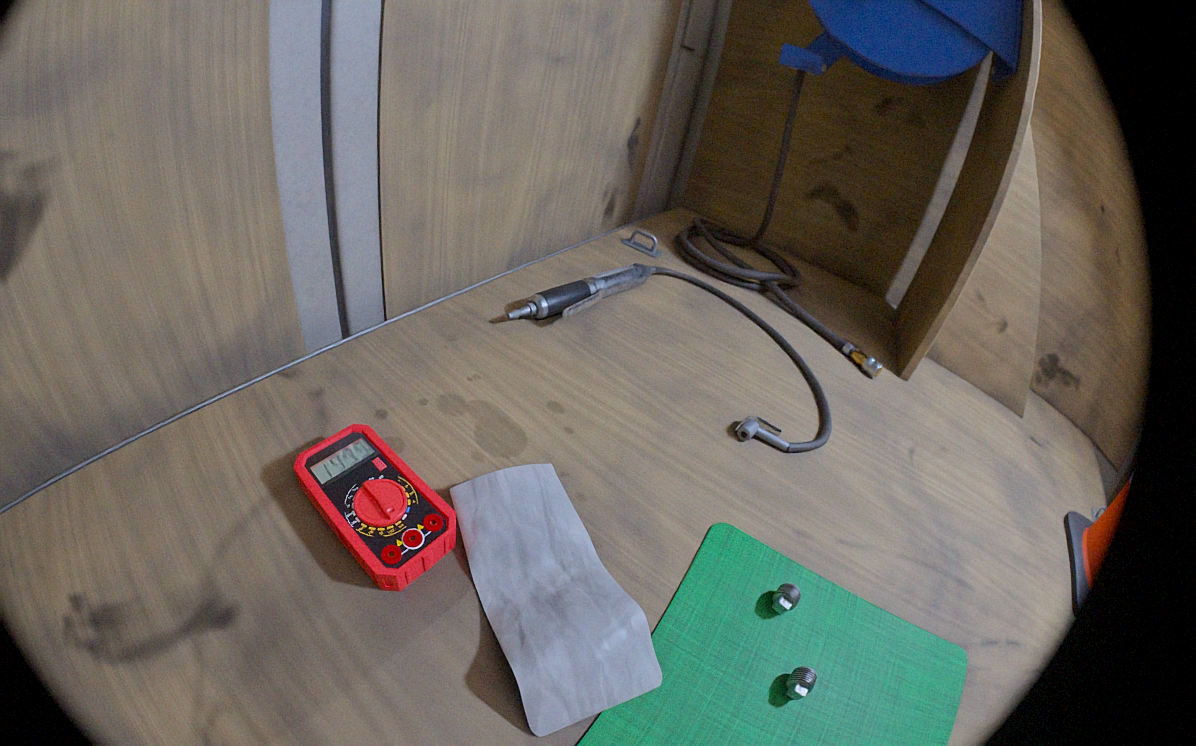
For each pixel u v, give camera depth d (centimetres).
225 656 19.8
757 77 88.1
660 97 86.5
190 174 30.3
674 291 70.9
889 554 32.3
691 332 61.1
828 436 44.5
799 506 37.3
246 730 16.2
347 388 42.7
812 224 92.8
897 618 26.2
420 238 55.7
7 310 19.4
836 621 26.8
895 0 44.4
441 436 39.7
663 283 72.8
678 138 103.0
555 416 44.0
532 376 48.6
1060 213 49.2
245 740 15.5
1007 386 55.1
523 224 71.5
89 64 18.6
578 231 86.4
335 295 50.0
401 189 49.7
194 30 24.4
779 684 22.9
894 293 84.4
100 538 22.5
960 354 61.4
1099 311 44.6
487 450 39.1
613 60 68.2
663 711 21.7
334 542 29.2
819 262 94.8
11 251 18.5
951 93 59.8
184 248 32.7
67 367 26.2
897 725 17.5
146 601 20.5
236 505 29.5
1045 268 55.6
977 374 59.5
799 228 95.3
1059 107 40.0
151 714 13.7
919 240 76.7
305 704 19.0
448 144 51.7
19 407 22.0
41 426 24.6
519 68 54.0
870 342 67.4
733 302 69.5
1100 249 41.5
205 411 36.3
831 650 24.7
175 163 28.8
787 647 25.4
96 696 11.9
